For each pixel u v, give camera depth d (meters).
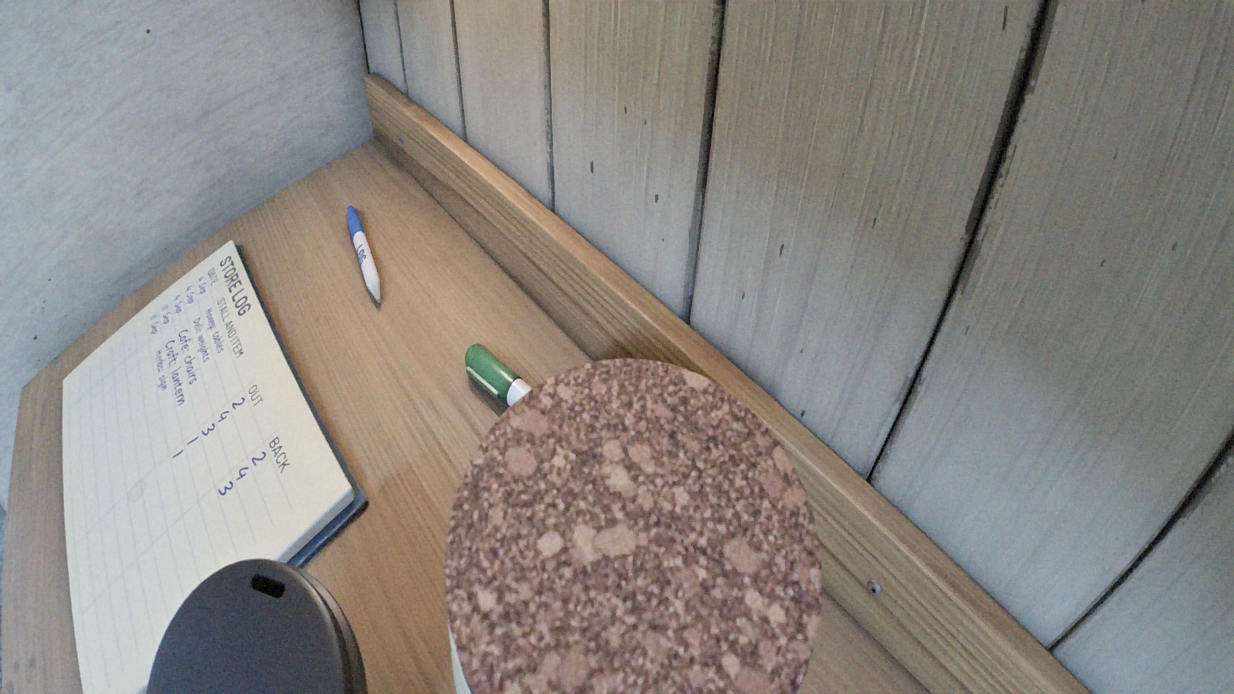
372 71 0.530
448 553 0.124
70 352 0.333
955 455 0.182
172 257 0.435
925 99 0.146
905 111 0.153
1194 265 0.086
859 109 0.167
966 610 0.180
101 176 0.342
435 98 0.426
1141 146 0.092
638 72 0.243
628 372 0.162
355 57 0.520
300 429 0.288
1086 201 0.112
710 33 0.203
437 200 0.461
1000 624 0.173
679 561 0.125
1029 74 0.116
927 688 0.212
